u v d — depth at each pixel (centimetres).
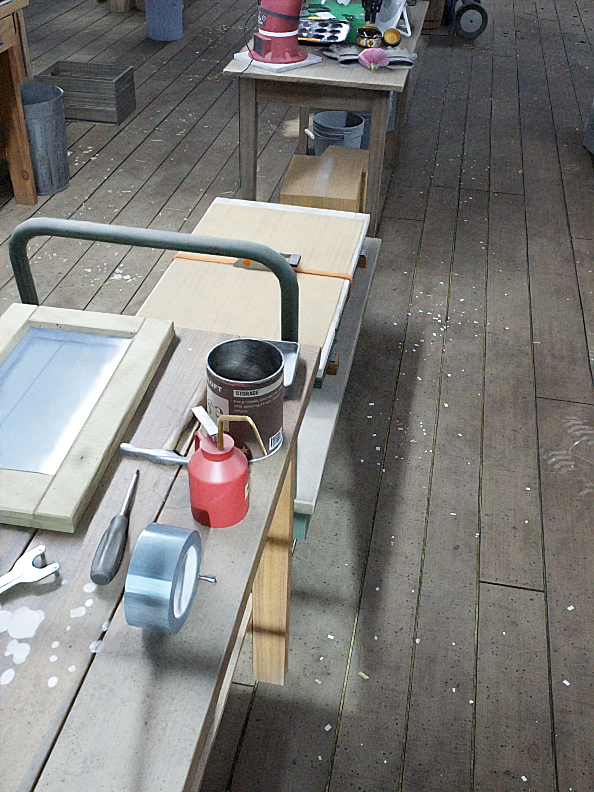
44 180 376.5
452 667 187.5
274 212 271.5
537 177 415.1
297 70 288.1
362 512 225.6
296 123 465.9
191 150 430.4
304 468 189.7
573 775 168.0
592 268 340.5
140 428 119.5
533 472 240.5
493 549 216.3
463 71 557.5
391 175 412.0
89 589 96.2
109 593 95.8
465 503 229.5
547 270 338.0
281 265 139.8
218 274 237.7
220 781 164.9
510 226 369.7
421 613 199.3
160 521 105.1
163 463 113.2
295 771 167.0
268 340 134.2
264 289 231.7
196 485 101.4
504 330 301.0
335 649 190.4
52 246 342.2
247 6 687.0
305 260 245.9
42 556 99.2
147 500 108.0
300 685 182.7
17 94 343.7
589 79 552.0
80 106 468.4
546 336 298.4
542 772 168.4
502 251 350.3
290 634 193.3
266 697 180.1
